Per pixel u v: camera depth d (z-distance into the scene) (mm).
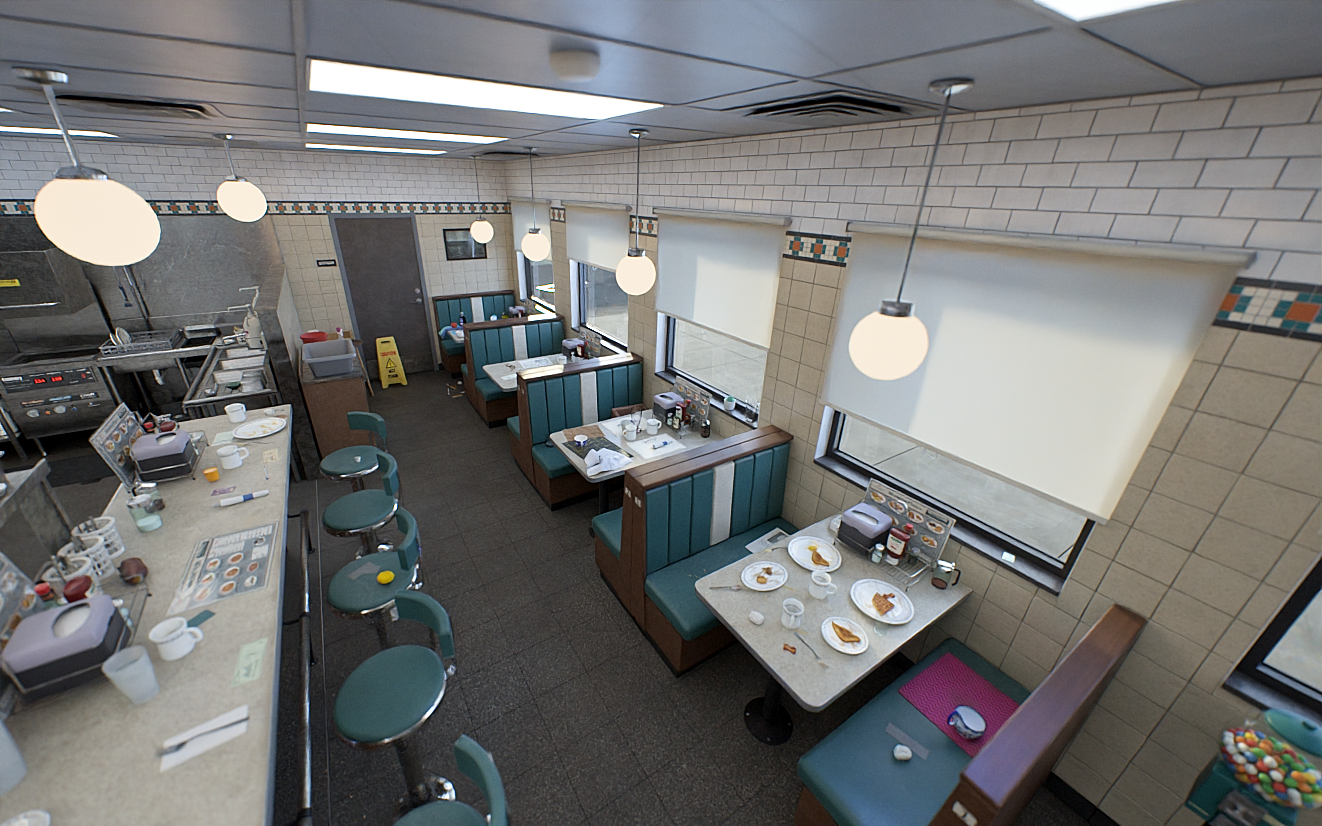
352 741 1577
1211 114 1411
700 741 2325
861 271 2405
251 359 4701
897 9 873
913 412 2324
